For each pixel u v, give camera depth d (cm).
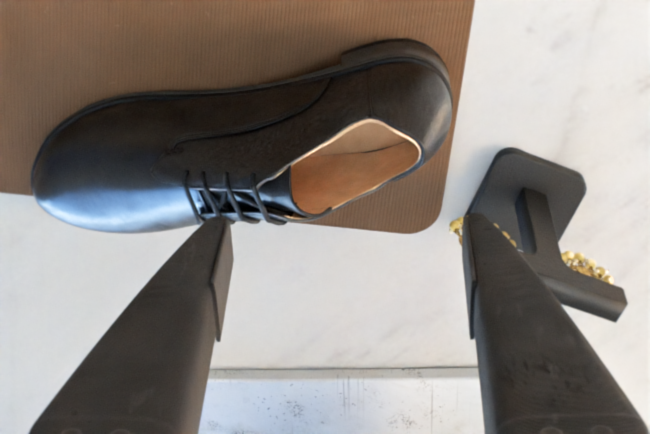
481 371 25.0
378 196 82.4
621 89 77.7
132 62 77.6
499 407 22.4
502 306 25.3
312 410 91.3
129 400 22.7
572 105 78.5
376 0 74.8
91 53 77.4
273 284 87.1
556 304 25.3
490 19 75.5
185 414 23.2
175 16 75.8
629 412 21.8
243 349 90.4
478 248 27.7
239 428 92.6
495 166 80.1
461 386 89.6
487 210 81.9
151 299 26.1
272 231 84.7
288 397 90.7
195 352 24.7
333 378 89.8
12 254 86.6
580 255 78.6
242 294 87.7
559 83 77.7
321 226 84.3
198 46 76.9
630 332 88.2
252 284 87.1
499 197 81.4
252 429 92.6
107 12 75.8
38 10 75.8
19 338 90.8
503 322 24.7
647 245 84.1
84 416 22.2
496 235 28.2
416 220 83.3
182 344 24.5
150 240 85.5
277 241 85.1
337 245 85.1
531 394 22.4
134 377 23.4
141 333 24.8
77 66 77.9
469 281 27.1
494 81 77.8
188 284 26.6
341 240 84.8
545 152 80.5
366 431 92.3
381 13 75.2
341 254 85.5
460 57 76.6
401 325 88.6
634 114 78.6
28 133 80.7
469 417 91.2
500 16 75.4
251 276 86.8
